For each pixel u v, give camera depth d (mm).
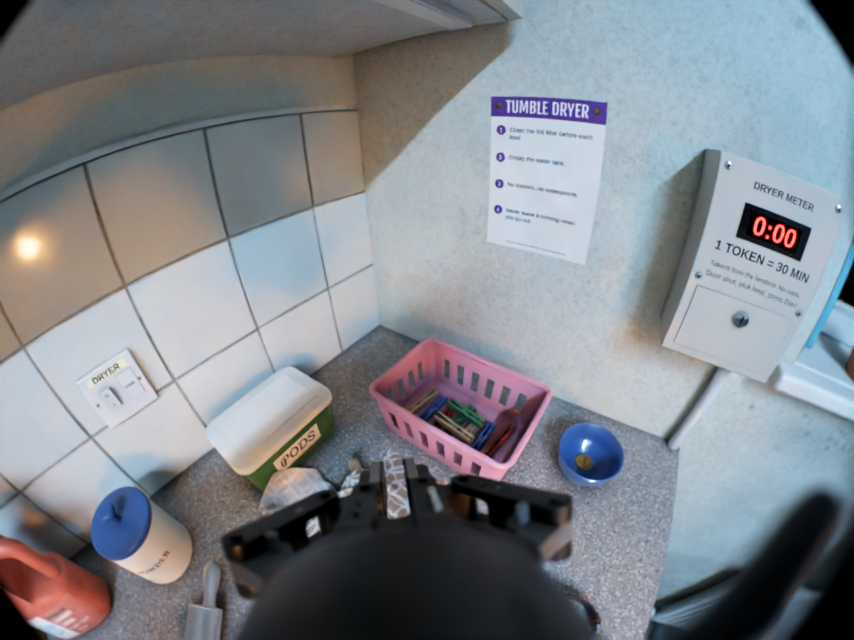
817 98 107
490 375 479
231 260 392
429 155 450
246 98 327
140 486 325
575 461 398
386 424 489
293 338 527
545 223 394
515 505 97
